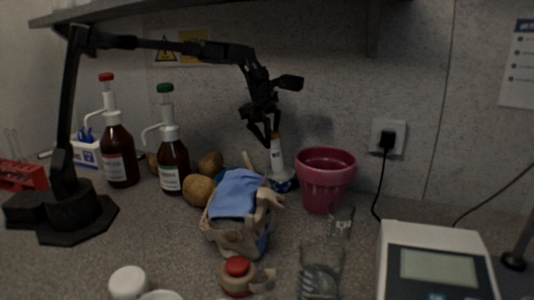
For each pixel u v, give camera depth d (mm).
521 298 348
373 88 668
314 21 668
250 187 538
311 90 732
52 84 1032
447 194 675
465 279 352
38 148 1007
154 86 931
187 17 796
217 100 852
